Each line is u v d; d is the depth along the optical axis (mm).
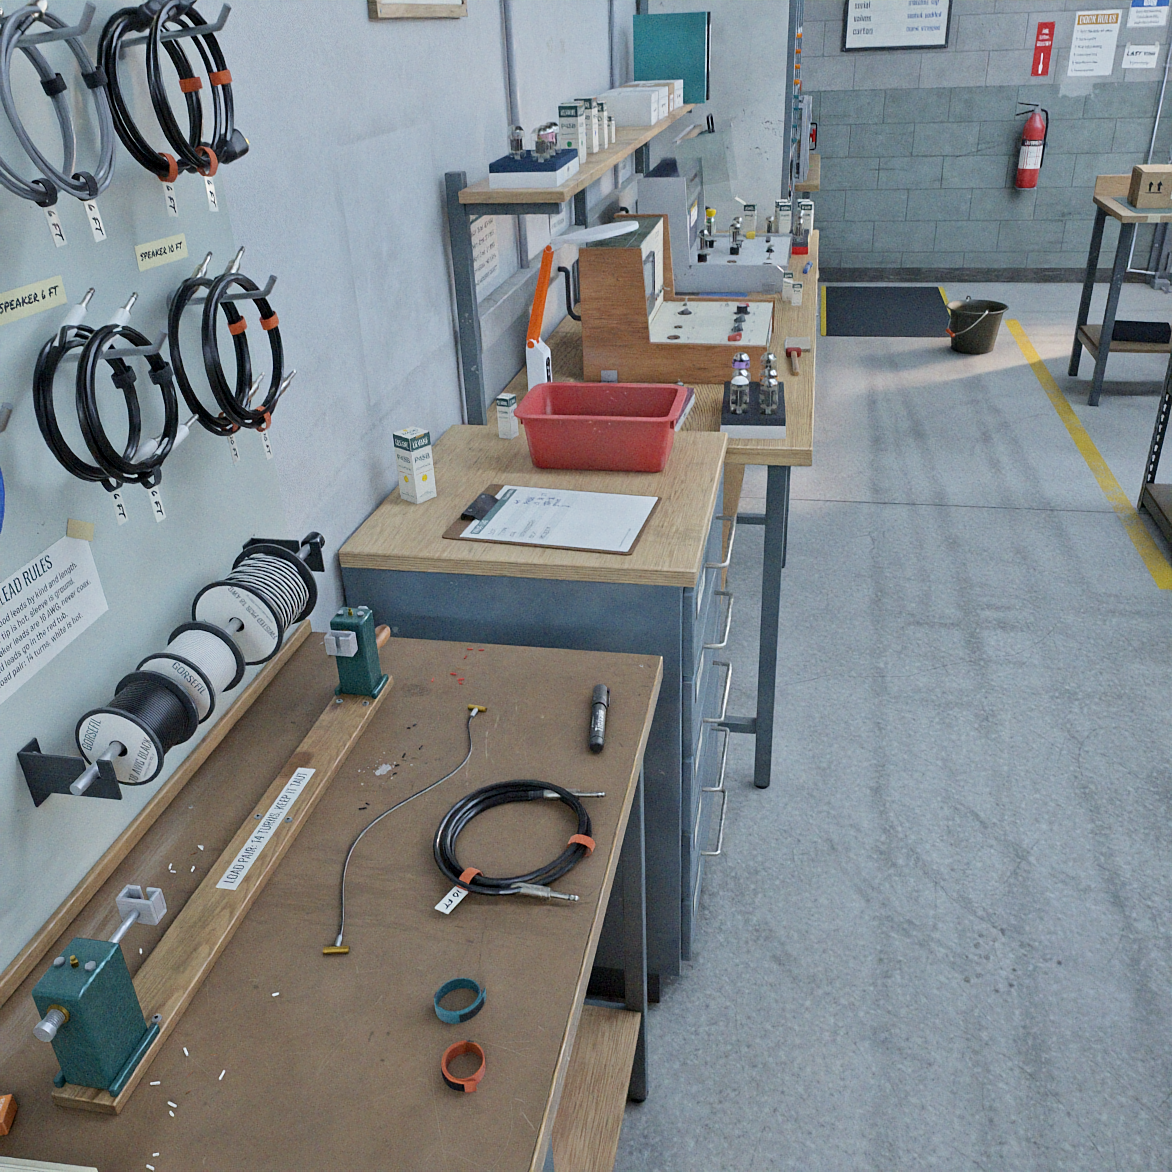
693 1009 2051
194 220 1234
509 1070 904
